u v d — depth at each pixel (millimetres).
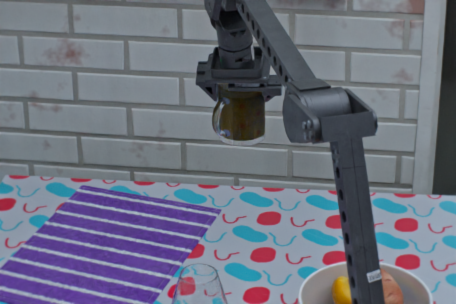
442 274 2098
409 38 2328
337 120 1448
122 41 2419
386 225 2252
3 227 2252
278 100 2424
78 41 2431
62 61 2457
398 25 2317
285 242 2200
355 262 1441
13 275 2096
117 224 2254
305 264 2132
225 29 1882
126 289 2057
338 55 2363
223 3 1841
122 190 2380
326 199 2343
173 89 2448
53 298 2032
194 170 2525
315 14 2336
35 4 2408
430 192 2514
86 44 2432
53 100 2502
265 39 1696
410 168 2448
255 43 2381
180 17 2379
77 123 2515
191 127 2480
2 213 2300
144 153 2523
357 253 1443
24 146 2558
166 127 2488
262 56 1961
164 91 2453
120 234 2221
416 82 2364
